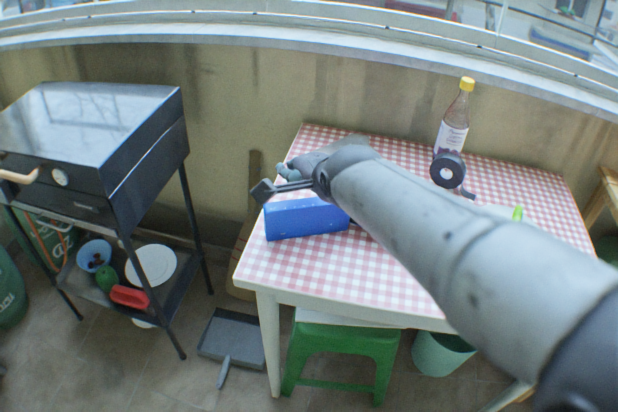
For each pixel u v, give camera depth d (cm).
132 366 118.6
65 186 68.5
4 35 107.4
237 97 104.5
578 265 14.4
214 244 152.9
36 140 69.0
